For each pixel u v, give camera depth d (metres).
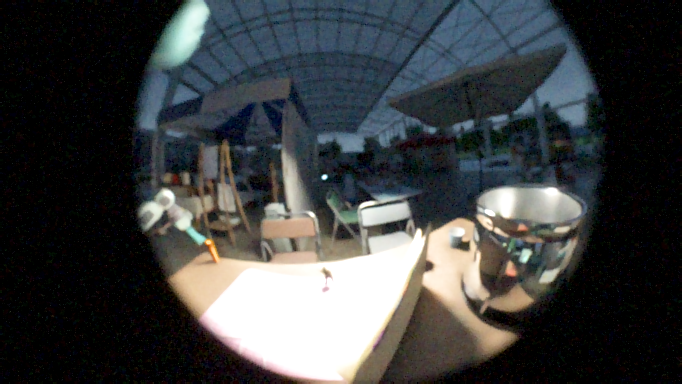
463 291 0.171
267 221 0.664
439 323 0.115
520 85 1.278
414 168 7.889
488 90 1.887
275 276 0.261
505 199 0.245
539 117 2.559
